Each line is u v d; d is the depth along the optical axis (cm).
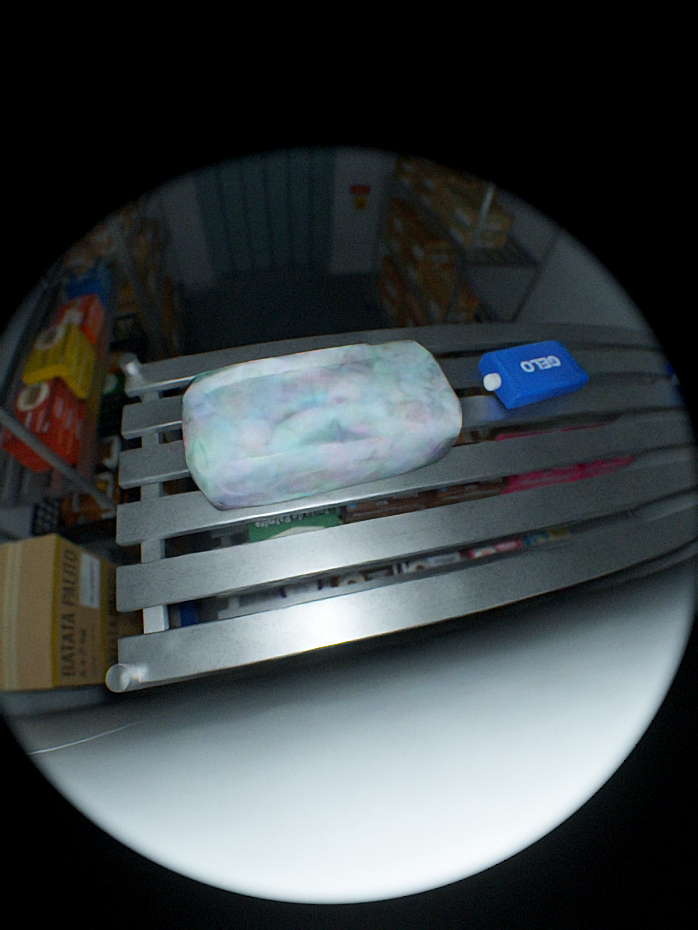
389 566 101.3
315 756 16.4
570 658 23.3
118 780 16.3
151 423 42.6
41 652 69.0
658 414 106.7
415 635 171.0
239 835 9.1
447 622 175.8
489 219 123.5
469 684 25.3
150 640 32.7
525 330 52.5
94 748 26.8
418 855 6.5
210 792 13.4
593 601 74.8
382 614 34.5
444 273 173.2
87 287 104.6
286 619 34.0
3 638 69.4
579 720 11.6
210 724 33.1
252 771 15.7
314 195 233.5
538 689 18.0
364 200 229.0
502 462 42.0
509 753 10.9
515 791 8.2
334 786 12.0
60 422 80.1
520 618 99.9
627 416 121.6
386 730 18.4
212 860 7.6
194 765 18.3
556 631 41.9
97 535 117.4
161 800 12.9
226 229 245.1
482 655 40.3
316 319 260.8
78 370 92.1
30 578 75.3
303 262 287.4
